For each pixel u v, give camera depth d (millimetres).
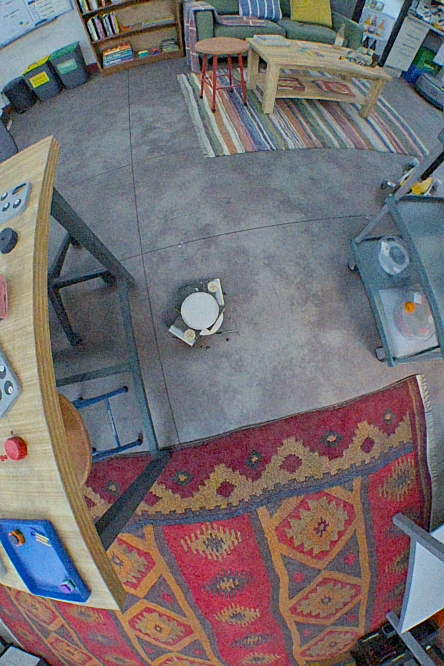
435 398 997
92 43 1006
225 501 944
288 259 1096
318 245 1107
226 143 1203
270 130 1221
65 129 1284
